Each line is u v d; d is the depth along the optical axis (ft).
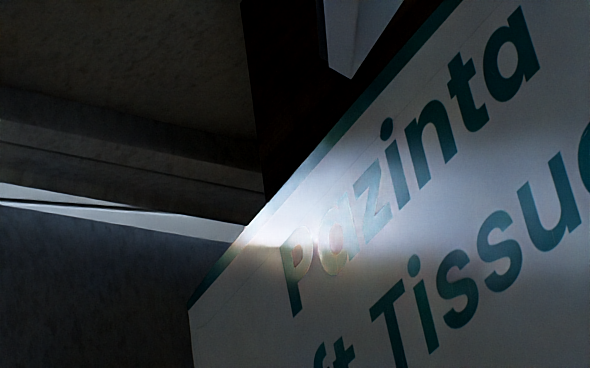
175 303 2.444
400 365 1.101
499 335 1.006
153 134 2.207
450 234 1.066
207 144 2.279
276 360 1.257
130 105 2.167
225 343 1.337
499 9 1.046
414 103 1.123
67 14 1.914
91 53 2.013
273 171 1.707
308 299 1.224
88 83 2.085
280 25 1.732
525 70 1.013
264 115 1.740
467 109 1.065
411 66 1.134
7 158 2.180
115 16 1.941
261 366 1.278
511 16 1.033
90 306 2.317
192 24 1.998
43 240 2.311
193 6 1.957
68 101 2.116
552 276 0.966
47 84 2.065
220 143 2.300
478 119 1.053
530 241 0.989
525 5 1.021
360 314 1.154
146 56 2.050
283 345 1.250
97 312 2.322
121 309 2.358
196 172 2.285
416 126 1.118
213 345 1.356
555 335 0.956
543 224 0.979
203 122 2.260
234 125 2.289
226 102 2.217
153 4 1.934
